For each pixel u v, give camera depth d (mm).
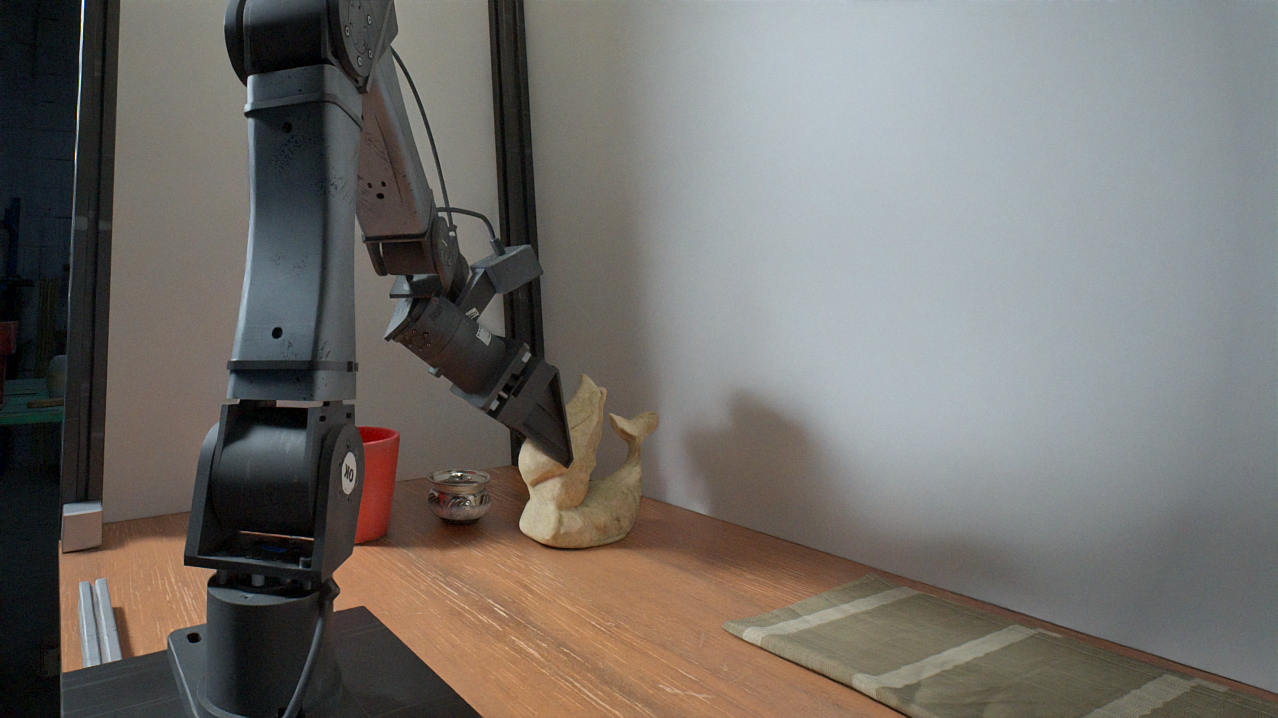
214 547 354
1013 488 490
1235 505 397
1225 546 400
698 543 636
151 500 759
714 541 641
